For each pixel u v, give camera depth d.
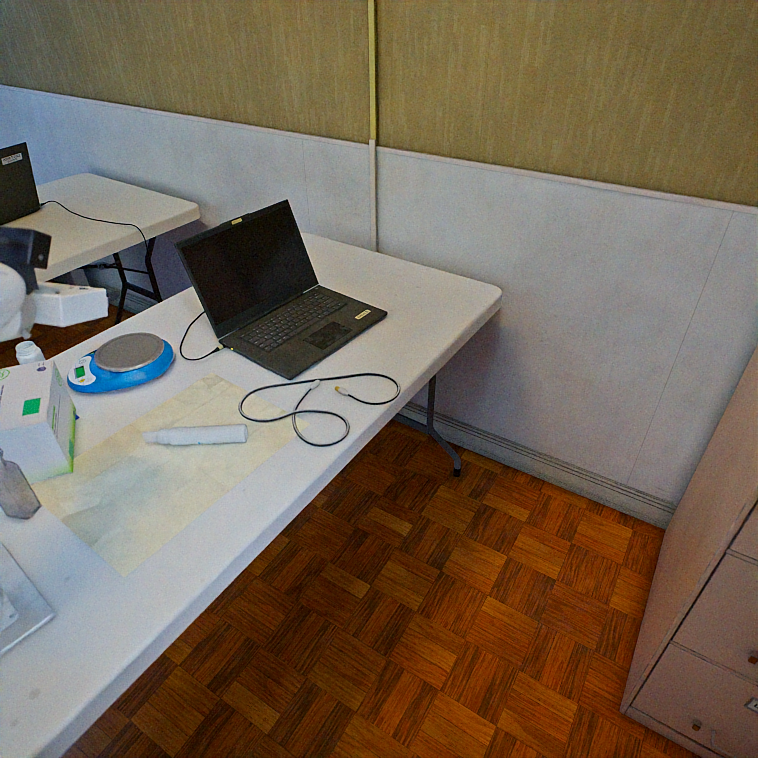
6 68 2.384
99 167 2.385
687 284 1.349
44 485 0.971
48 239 0.726
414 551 1.704
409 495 1.882
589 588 1.599
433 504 1.850
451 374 1.919
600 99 1.249
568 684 1.389
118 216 1.991
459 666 1.427
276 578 1.634
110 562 0.846
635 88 1.202
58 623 0.769
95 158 2.367
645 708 1.277
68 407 1.077
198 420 1.105
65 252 1.749
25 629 0.754
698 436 1.544
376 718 1.331
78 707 0.683
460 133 1.463
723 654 1.058
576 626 1.509
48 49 2.172
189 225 2.263
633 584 1.609
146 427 1.090
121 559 0.850
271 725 1.320
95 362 1.187
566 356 1.636
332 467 1.021
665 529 1.760
